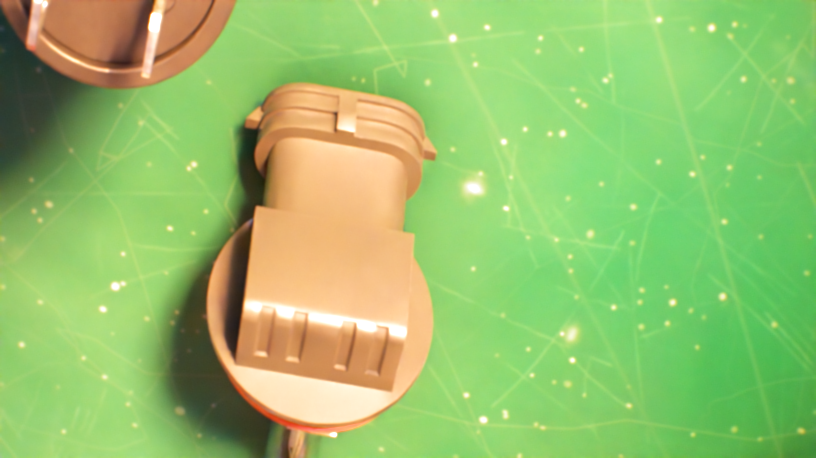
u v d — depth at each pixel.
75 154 0.308
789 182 0.309
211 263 0.316
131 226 0.314
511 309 0.319
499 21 0.298
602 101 0.304
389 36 0.299
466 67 0.302
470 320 0.320
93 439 0.331
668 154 0.307
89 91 0.304
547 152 0.307
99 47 0.229
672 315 0.320
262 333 0.282
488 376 0.325
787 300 0.318
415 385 0.326
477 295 0.318
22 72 0.302
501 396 0.326
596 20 0.298
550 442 0.330
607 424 0.329
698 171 0.309
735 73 0.301
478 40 0.300
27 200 0.312
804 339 0.321
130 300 0.319
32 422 0.330
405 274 0.284
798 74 0.301
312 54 0.301
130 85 0.230
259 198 0.311
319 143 0.294
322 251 0.284
